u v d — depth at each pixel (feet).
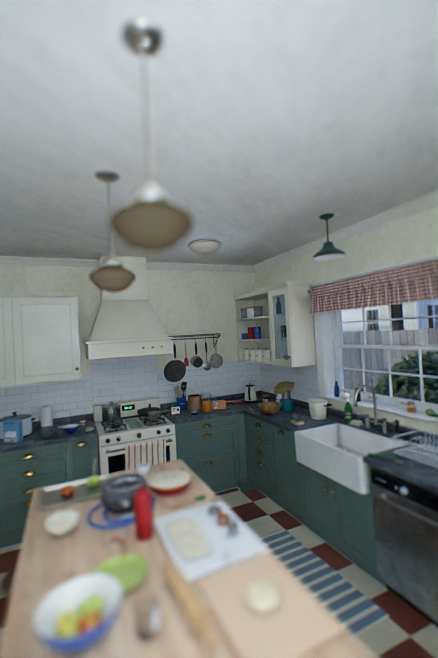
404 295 8.506
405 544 6.904
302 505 10.032
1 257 11.523
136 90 4.149
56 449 10.468
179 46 3.550
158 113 4.598
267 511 11.267
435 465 7.028
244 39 3.507
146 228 3.091
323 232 10.747
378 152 5.948
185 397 13.494
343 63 3.897
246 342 15.420
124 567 4.376
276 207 8.345
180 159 5.830
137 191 3.249
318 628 3.290
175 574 3.965
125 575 4.229
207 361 14.689
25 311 11.023
